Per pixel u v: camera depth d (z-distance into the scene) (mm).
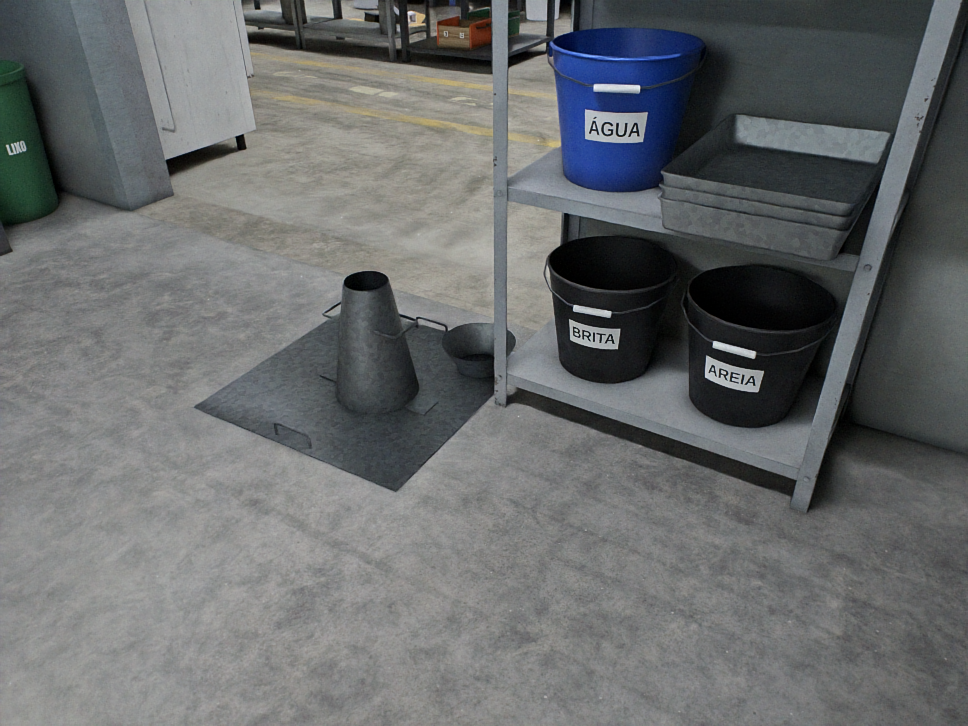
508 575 1411
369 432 1766
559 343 1776
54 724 1186
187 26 3099
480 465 1670
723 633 1302
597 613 1338
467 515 1542
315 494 1601
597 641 1291
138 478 1652
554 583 1394
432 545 1476
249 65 3406
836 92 1481
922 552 1449
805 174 1441
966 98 1381
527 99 4233
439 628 1316
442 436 1750
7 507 1585
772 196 1219
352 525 1524
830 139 1502
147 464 1690
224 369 2004
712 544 1469
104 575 1429
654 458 1681
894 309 1614
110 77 2721
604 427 1776
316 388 1918
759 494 1583
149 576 1424
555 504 1565
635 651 1274
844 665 1250
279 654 1279
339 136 3707
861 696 1205
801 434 1585
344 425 1790
